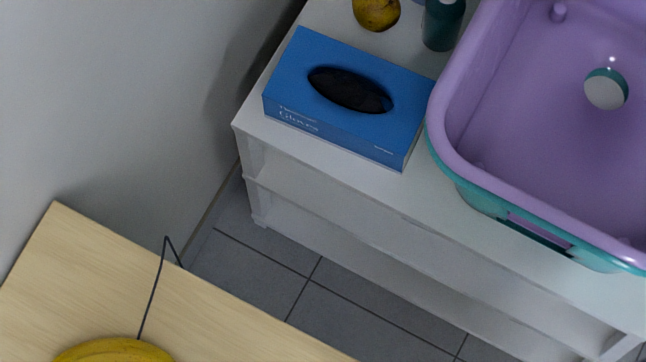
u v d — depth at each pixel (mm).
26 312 1195
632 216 1472
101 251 1218
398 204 1510
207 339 1185
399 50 1588
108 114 1301
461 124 1457
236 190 2025
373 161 1523
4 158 1093
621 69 1546
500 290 1685
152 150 1514
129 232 1589
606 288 1470
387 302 1955
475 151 1504
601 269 1433
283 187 1742
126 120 1367
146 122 1438
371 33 1597
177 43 1404
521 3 1490
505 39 1491
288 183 1744
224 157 1878
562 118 1520
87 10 1110
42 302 1198
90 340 1184
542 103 1528
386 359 1921
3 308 1196
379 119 1471
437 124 1310
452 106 1365
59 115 1171
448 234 1496
